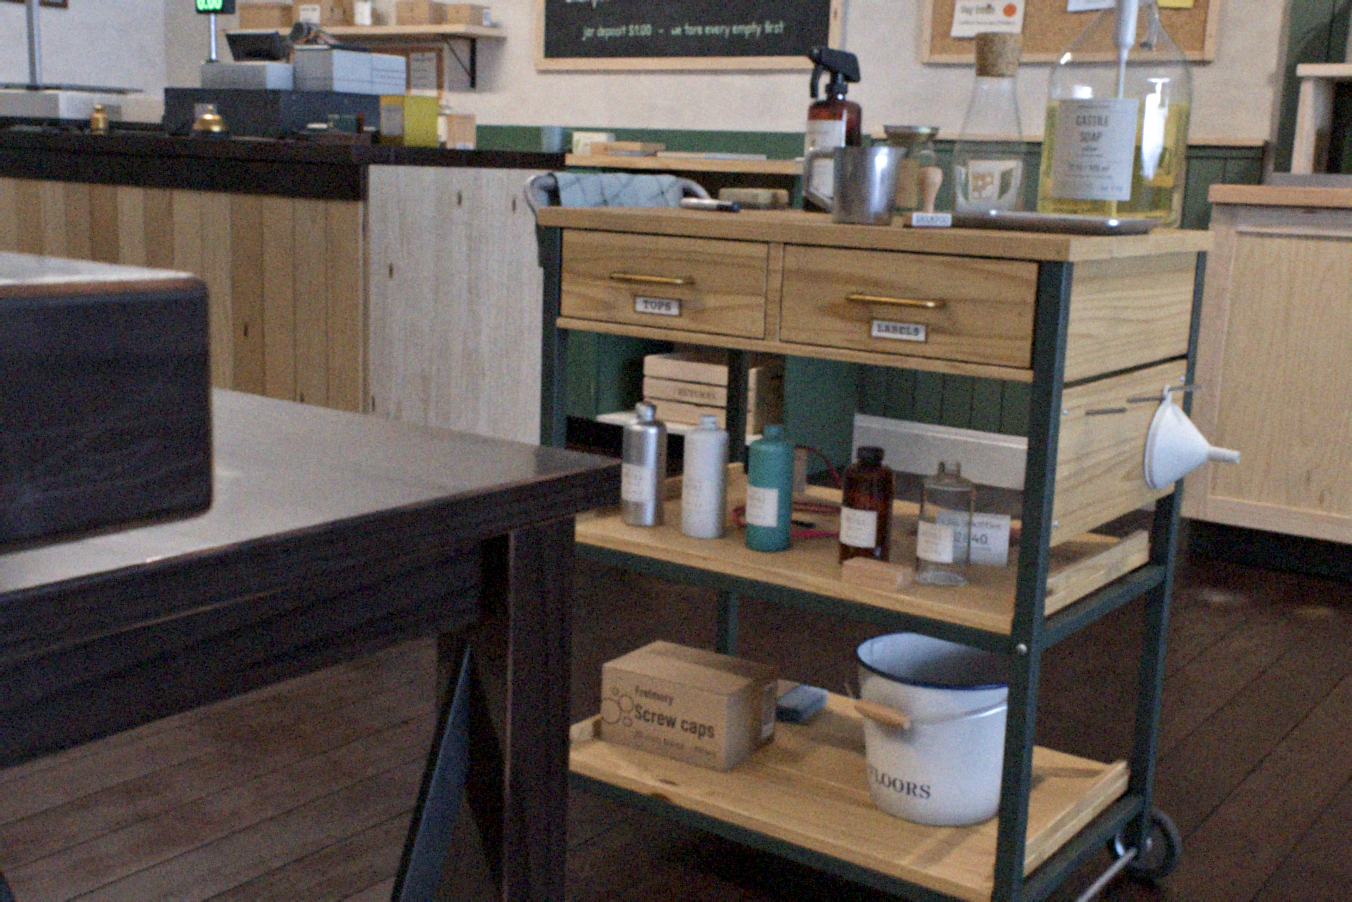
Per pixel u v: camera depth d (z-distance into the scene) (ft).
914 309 5.381
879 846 5.843
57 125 12.696
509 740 1.894
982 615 5.386
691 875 6.635
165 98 11.856
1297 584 11.855
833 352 5.586
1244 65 13.365
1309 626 10.744
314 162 10.185
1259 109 13.340
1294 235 11.708
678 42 16.620
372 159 10.103
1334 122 12.902
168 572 1.393
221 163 10.819
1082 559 5.895
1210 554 12.606
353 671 9.061
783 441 6.077
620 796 6.460
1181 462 5.981
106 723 1.472
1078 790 6.452
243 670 1.597
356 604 1.715
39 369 0.738
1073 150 5.887
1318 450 11.810
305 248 10.513
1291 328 11.806
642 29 16.867
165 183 11.199
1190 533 12.677
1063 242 5.023
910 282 5.376
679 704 6.547
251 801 7.224
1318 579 12.030
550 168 11.543
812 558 6.044
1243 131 13.438
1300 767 8.149
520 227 11.371
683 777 6.421
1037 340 5.129
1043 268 5.085
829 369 15.379
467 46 18.401
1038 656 5.333
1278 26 13.170
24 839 6.766
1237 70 13.403
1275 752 8.347
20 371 0.730
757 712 6.682
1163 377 6.039
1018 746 5.363
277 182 10.514
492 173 11.050
